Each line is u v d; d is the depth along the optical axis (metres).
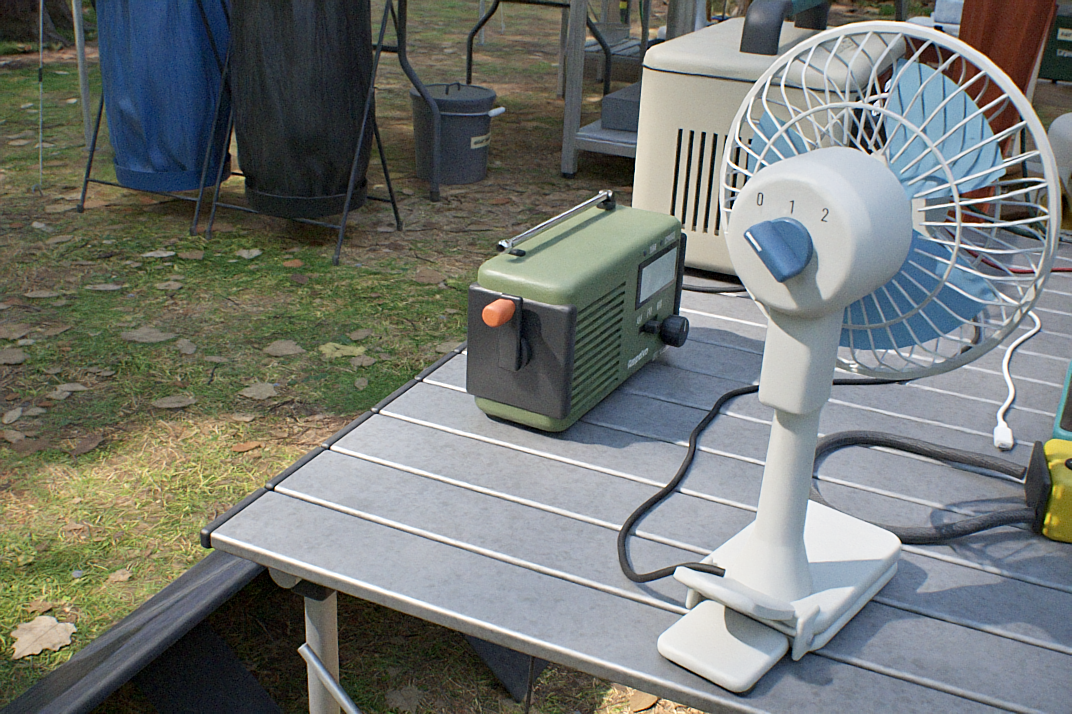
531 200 3.507
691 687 0.534
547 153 4.068
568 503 0.682
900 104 0.527
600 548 0.639
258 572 1.112
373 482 0.694
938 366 0.542
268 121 2.824
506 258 0.750
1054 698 0.536
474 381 0.763
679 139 1.016
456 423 0.770
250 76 2.803
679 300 0.881
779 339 0.511
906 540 0.654
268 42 2.761
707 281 1.051
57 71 5.109
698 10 5.956
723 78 0.976
